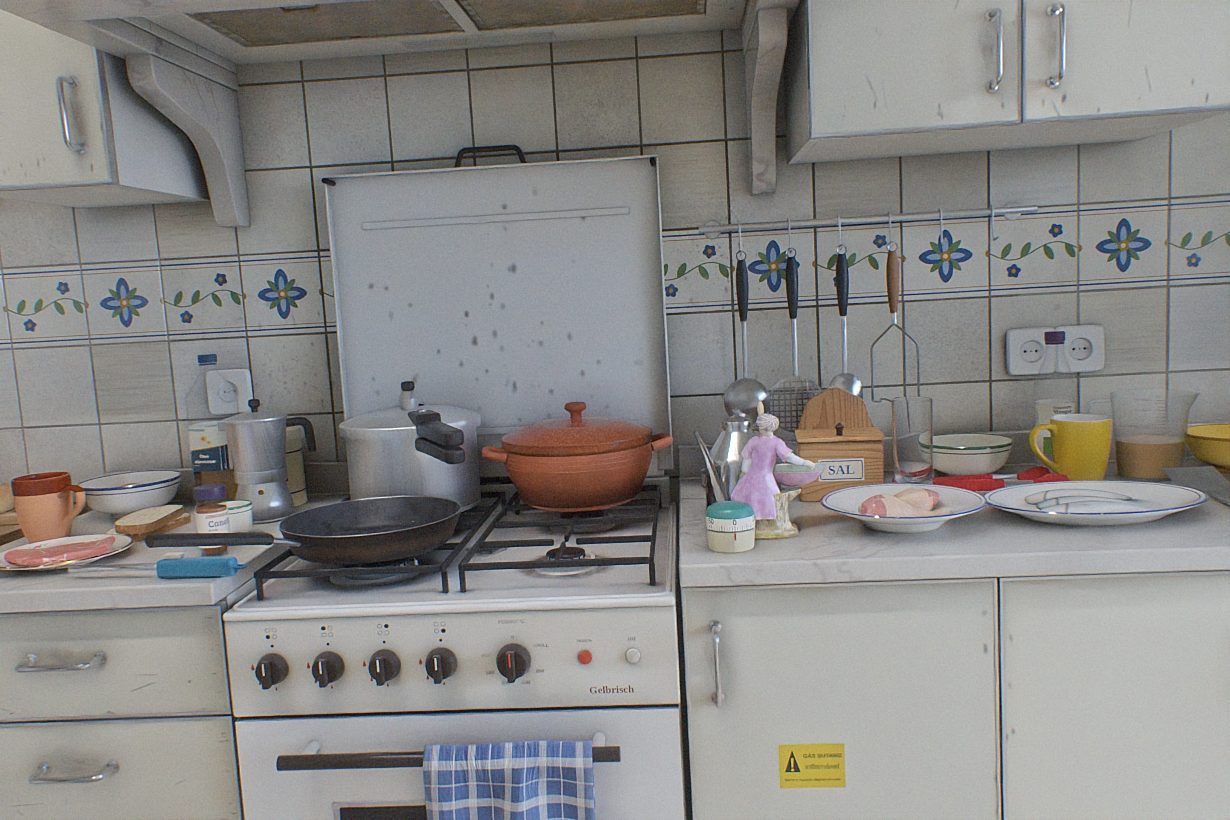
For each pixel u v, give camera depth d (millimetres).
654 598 1324
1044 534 1367
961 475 1733
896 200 1820
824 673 1339
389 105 1857
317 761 1323
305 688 1372
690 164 1836
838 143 1564
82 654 1403
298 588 1462
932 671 1329
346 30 1683
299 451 1850
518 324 1860
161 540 1266
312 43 1737
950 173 1808
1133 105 1459
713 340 1872
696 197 1842
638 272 1835
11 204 1925
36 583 1410
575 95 1834
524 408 1876
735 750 1360
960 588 1313
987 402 1854
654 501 1729
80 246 1926
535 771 1300
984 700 1330
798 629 1334
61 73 1552
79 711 1413
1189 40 1444
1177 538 1314
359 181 1851
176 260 1918
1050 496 1491
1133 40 1448
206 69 1742
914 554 1304
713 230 1793
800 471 1420
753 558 1327
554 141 1846
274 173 1886
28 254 1935
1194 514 1430
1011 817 1347
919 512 1431
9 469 1991
